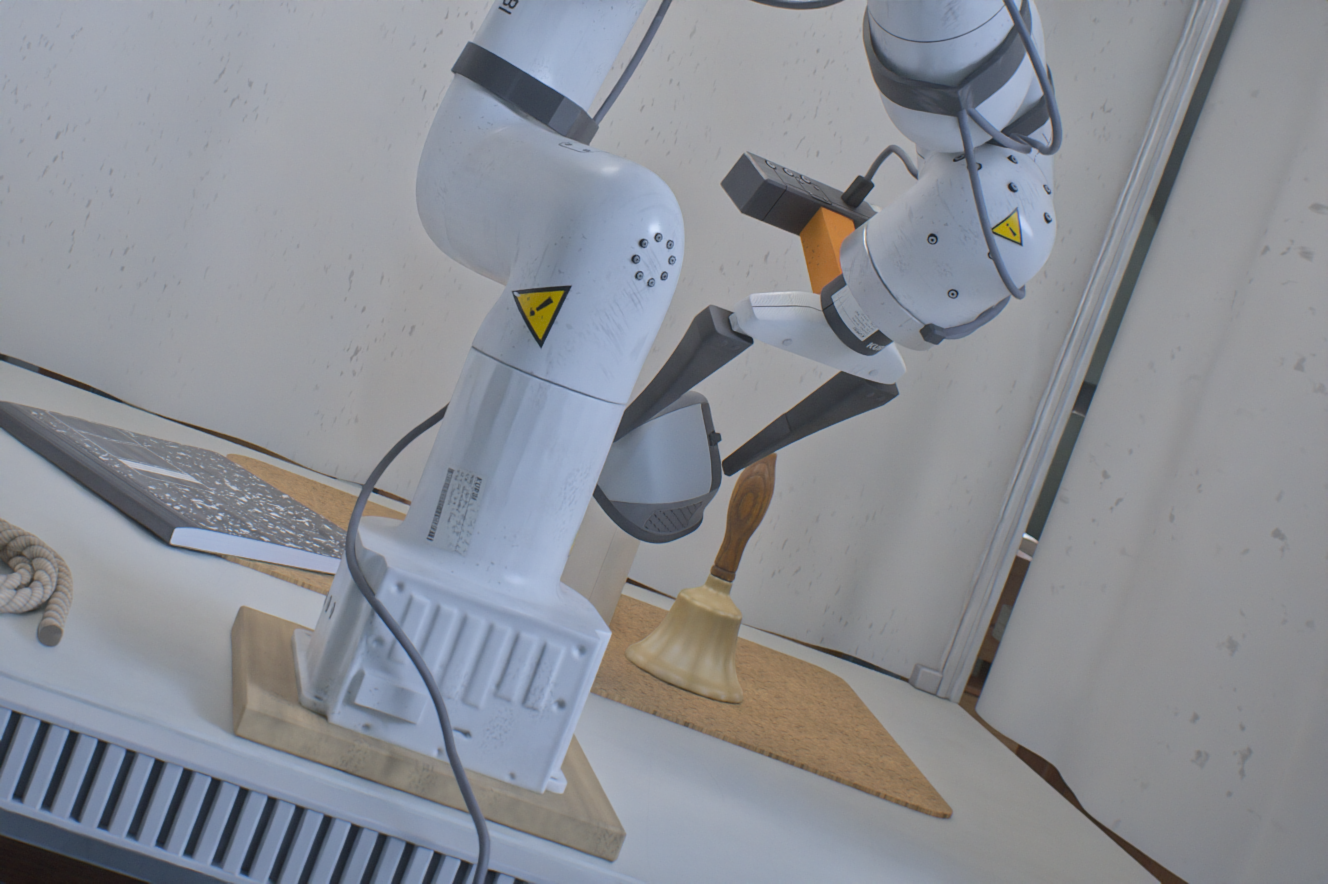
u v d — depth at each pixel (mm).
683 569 1833
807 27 1837
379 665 1018
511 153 1115
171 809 957
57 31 1748
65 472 1419
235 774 957
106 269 1779
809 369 1829
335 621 1040
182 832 955
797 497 1832
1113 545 1746
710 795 1221
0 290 1764
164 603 1186
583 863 1011
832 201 1329
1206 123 1818
